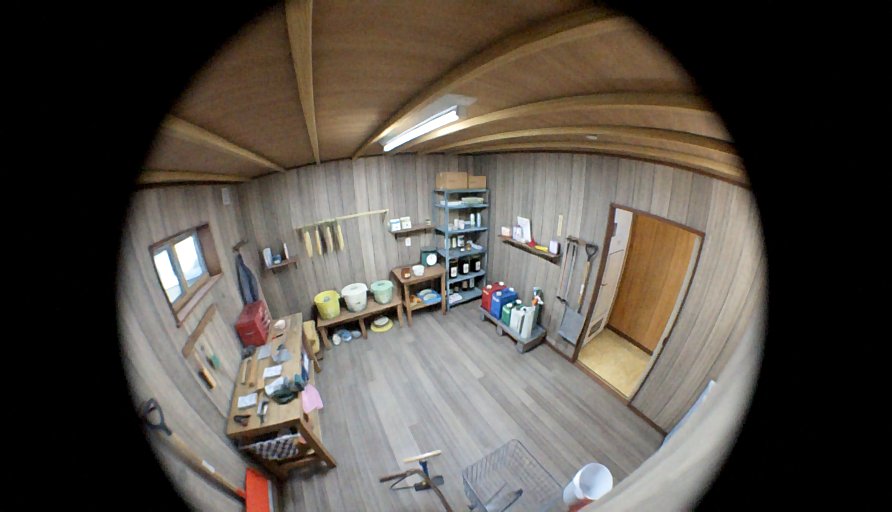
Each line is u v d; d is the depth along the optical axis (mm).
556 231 2512
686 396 1268
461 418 2149
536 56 395
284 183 2328
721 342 956
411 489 1503
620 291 2930
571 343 2659
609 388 2216
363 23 259
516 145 2009
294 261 2619
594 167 1811
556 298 2760
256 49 214
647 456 1349
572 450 1669
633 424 1716
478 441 1906
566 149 1947
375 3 203
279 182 2288
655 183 1304
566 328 2592
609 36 213
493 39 346
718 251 921
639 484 379
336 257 3090
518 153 2646
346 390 2448
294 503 1217
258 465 1183
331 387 2470
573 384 2379
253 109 492
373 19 252
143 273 528
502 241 3454
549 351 2929
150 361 499
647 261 2415
